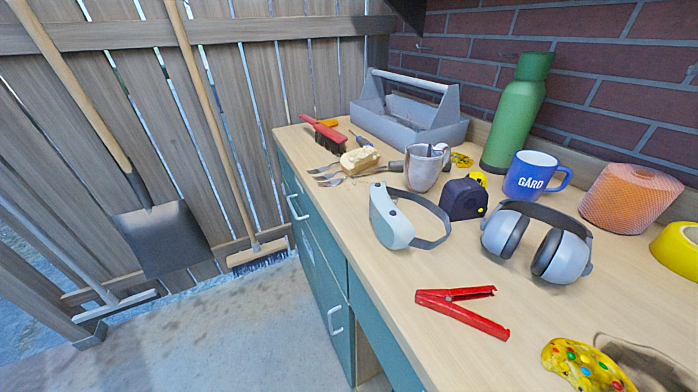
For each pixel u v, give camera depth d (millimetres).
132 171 868
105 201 926
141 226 918
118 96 790
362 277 417
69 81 674
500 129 591
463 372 287
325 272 746
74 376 1059
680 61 428
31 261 1600
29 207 836
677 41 426
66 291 1408
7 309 1326
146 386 1022
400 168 658
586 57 536
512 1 633
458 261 418
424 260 422
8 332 1223
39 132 755
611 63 504
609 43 499
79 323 1040
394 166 656
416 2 850
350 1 942
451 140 766
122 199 948
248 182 1142
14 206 750
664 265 398
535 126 664
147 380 1039
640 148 500
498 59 703
